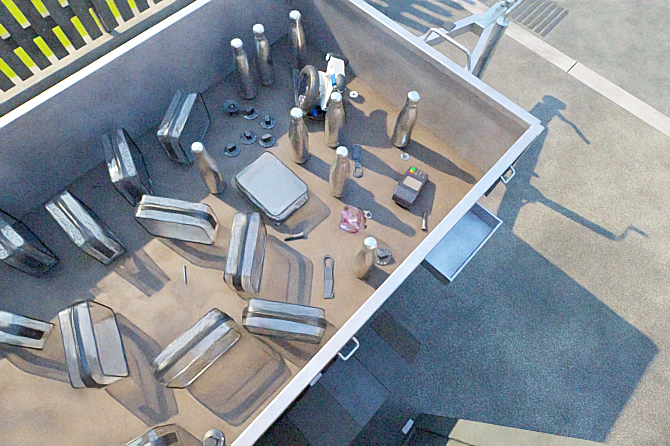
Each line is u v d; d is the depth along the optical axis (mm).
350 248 1351
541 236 1938
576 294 1825
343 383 1066
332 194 1415
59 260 1289
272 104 1586
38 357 1184
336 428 1022
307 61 1683
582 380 1676
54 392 1147
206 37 1437
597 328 1765
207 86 1603
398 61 1417
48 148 1268
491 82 2322
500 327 1755
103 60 1224
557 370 1689
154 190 1418
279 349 1213
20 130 1164
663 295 1836
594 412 1627
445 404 1623
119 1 2191
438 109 1435
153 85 1405
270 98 1598
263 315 1084
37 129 1200
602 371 1693
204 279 1293
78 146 1344
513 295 1814
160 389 1159
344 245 1355
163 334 1221
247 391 1163
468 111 1337
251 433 829
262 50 1458
